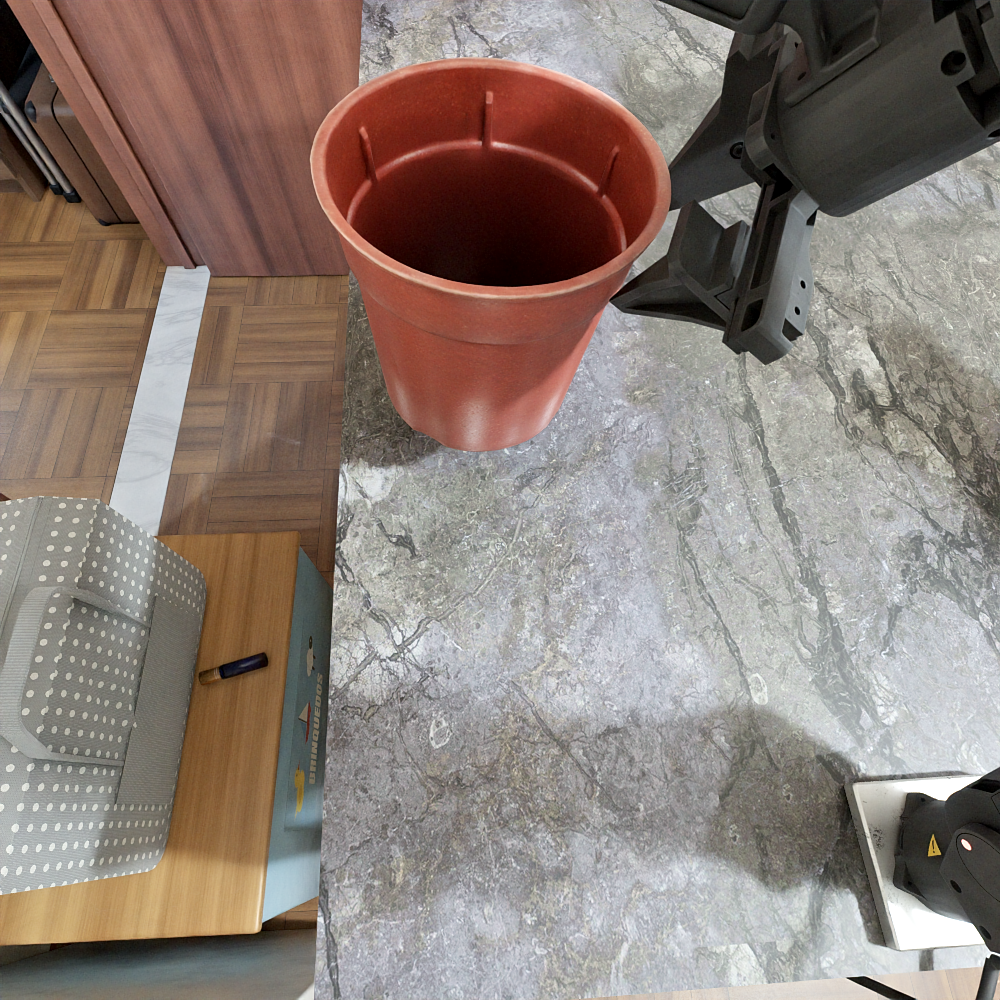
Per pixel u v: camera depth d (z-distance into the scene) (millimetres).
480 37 734
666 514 481
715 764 407
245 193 1457
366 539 471
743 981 359
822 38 201
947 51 179
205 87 1244
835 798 400
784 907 375
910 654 438
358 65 1213
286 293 1667
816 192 225
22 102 1603
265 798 815
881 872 370
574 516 480
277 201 1478
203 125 1312
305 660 1018
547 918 371
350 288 573
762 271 230
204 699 865
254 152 1368
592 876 381
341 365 1571
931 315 565
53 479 1432
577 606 450
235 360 1575
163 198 1518
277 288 1674
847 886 379
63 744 622
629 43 732
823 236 605
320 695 1101
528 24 746
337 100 1272
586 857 385
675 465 499
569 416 517
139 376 1552
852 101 201
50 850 598
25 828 573
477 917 371
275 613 916
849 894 378
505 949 365
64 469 1443
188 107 1278
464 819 393
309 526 1389
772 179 235
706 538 473
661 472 496
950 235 607
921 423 517
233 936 1034
